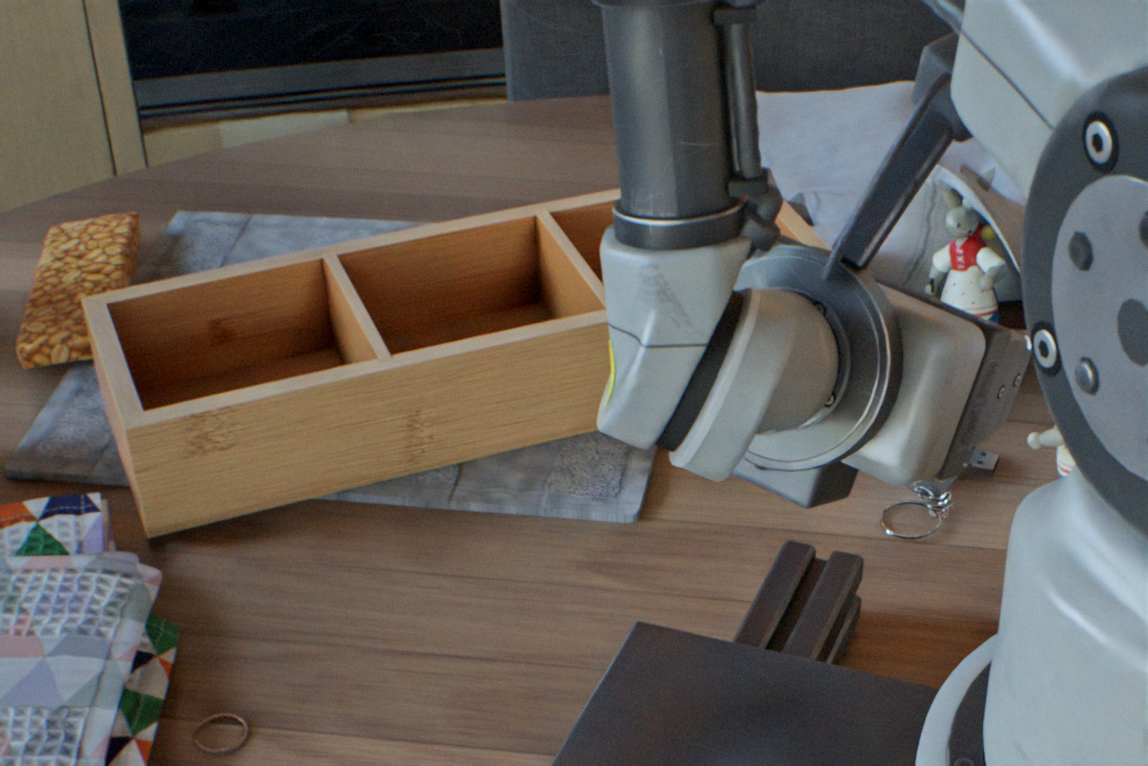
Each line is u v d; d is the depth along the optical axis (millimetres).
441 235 827
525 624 728
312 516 770
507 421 788
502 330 854
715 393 535
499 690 701
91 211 946
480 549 760
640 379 531
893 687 655
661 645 665
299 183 973
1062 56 302
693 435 543
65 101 2069
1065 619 324
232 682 697
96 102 2079
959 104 329
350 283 793
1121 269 292
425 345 842
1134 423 302
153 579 718
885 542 775
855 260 601
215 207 952
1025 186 321
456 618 729
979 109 324
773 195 525
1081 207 296
